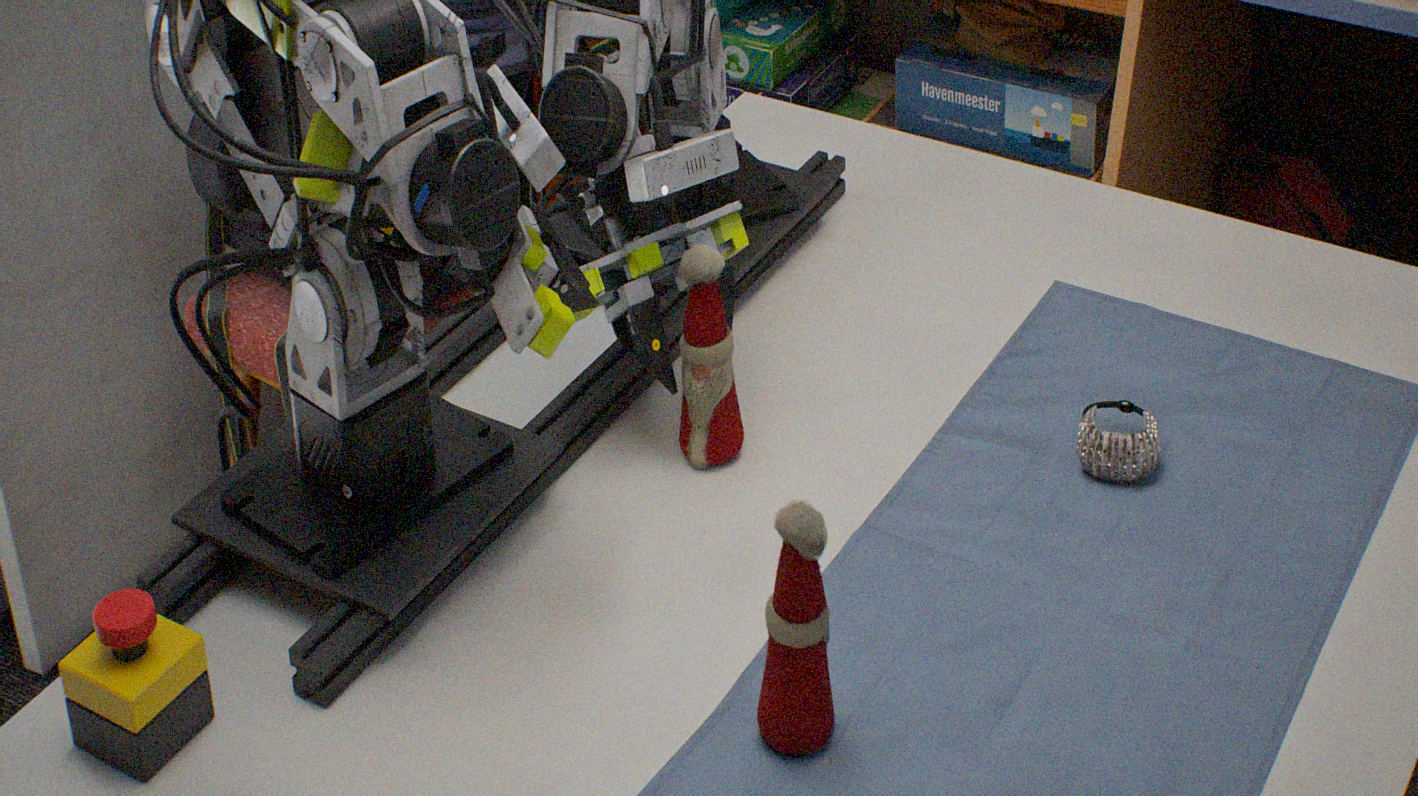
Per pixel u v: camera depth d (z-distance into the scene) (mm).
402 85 1266
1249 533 1455
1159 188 2460
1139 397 1600
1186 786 1253
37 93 2671
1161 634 1370
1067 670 1344
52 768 1294
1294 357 1640
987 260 1780
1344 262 1762
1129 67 2275
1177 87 2456
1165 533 1459
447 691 1347
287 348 1418
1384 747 1275
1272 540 1449
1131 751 1279
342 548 1390
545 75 1514
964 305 1721
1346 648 1353
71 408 2803
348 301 1362
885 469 1534
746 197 1777
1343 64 2727
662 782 1271
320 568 1379
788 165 1934
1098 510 1484
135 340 2898
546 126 1473
